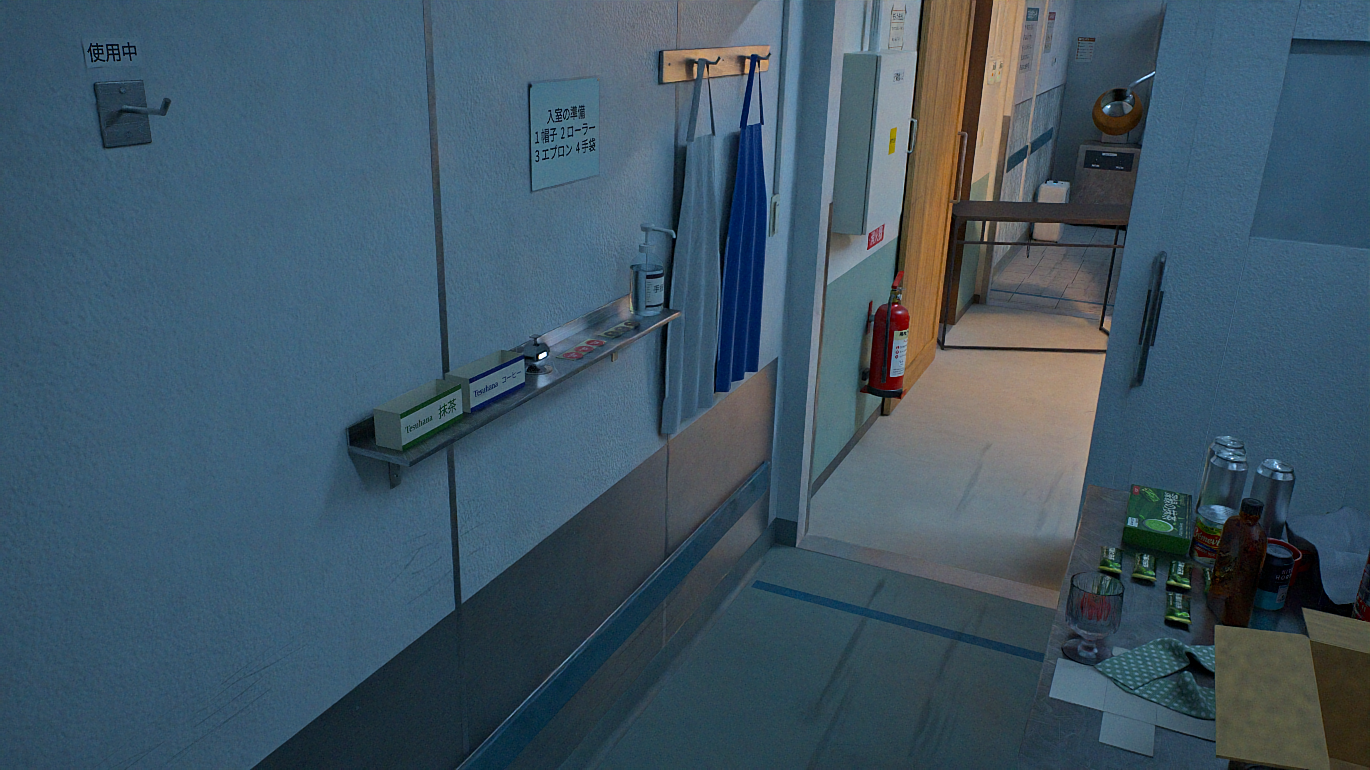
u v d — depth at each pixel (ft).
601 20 6.845
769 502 11.918
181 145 4.139
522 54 6.113
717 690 9.653
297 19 4.559
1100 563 6.273
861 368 14.747
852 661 10.143
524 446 6.876
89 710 4.196
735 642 10.389
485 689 6.945
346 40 4.840
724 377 9.655
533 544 7.202
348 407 5.275
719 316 9.308
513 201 6.284
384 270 5.345
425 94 5.401
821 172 10.775
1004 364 18.858
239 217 4.456
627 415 8.195
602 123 7.082
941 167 16.824
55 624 3.994
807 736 9.081
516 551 7.011
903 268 15.469
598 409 7.735
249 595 4.879
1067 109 32.079
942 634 10.626
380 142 5.159
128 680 4.343
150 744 4.503
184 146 4.152
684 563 9.640
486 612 6.793
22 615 3.865
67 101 3.689
